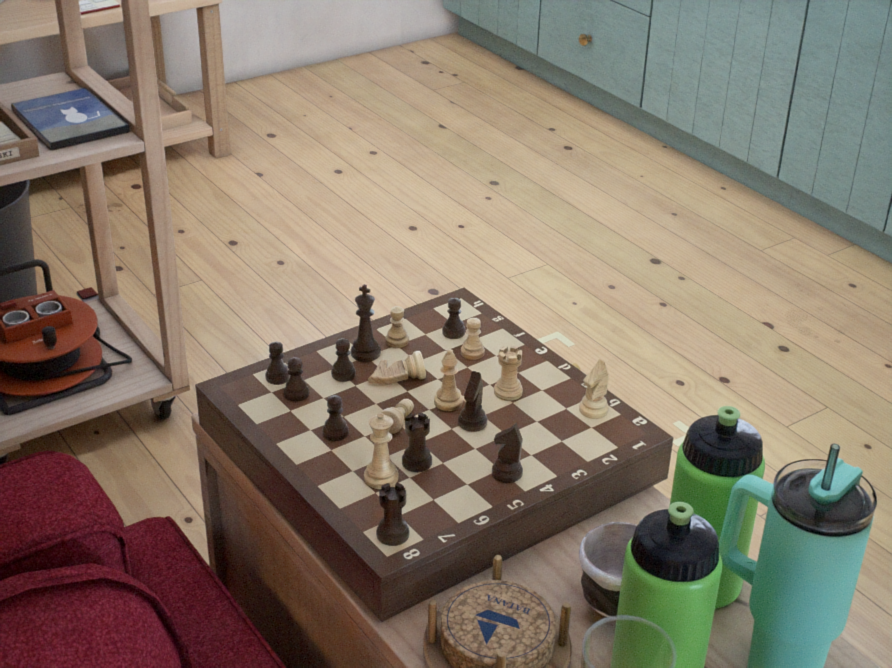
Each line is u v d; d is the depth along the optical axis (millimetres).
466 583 1157
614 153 3554
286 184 3355
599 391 1273
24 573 1017
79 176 3368
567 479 1200
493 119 3727
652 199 3328
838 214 3168
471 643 1049
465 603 1087
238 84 3903
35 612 985
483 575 1166
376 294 2909
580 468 1214
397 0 4123
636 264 3046
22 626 974
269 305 2860
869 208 2998
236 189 3325
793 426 2530
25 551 1091
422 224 3189
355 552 1114
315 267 3003
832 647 1102
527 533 1184
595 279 2984
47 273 2496
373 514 1153
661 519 978
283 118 3702
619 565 1152
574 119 3740
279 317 2820
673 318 2851
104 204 2532
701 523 980
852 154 2992
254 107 3763
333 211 3236
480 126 3685
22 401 2358
